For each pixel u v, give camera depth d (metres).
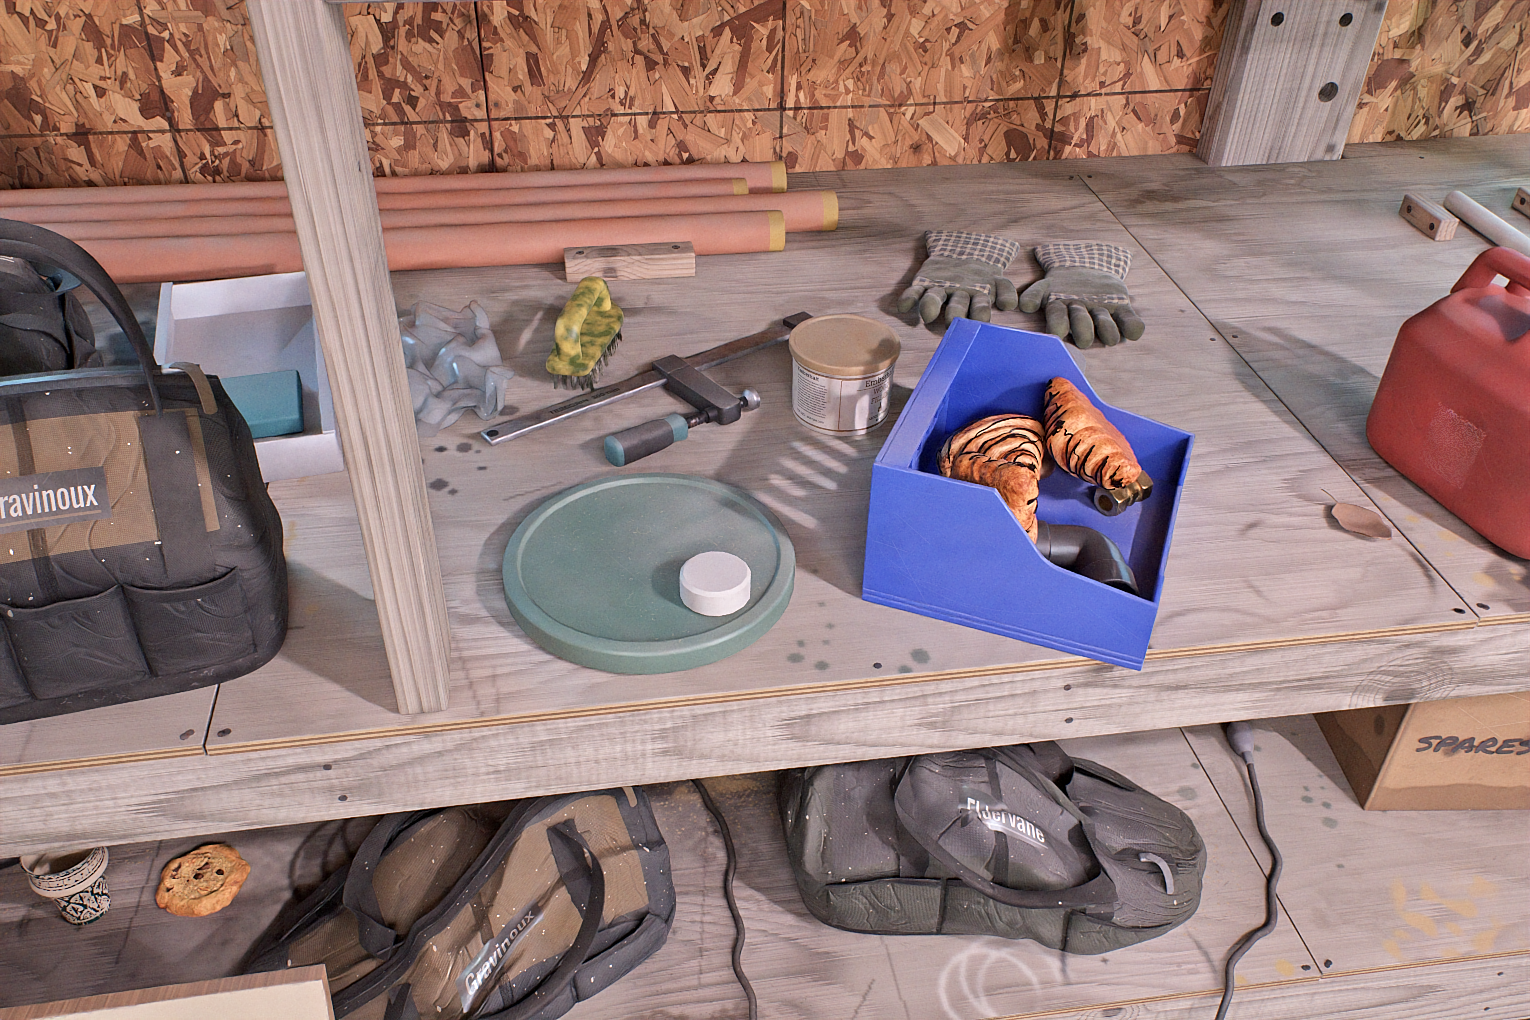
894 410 1.389
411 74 1.743
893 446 1.072
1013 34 1.840
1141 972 1.470
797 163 1.902
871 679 1.064
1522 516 1.169
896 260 1.676
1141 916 1.459
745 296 1.590
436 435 1.335
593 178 1.751
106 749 0.988
